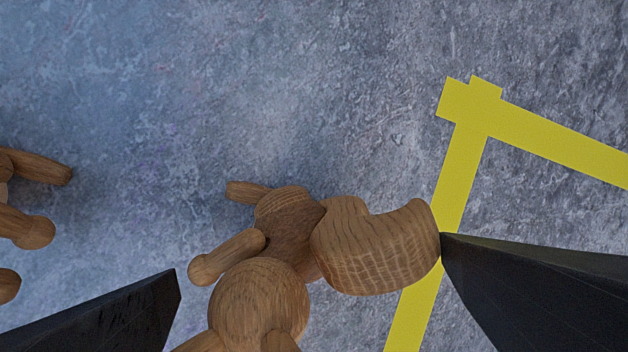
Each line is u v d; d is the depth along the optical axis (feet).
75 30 0.467
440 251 0.334
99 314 0.228
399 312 0.637
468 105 0.634
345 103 0.574
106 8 0.474
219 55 0.517
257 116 0.539
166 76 0.501
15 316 0.479
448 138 0.631
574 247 0.734
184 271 0.532
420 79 0.606
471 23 0.622
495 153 0.660
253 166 0.545
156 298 0.289
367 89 0.582
